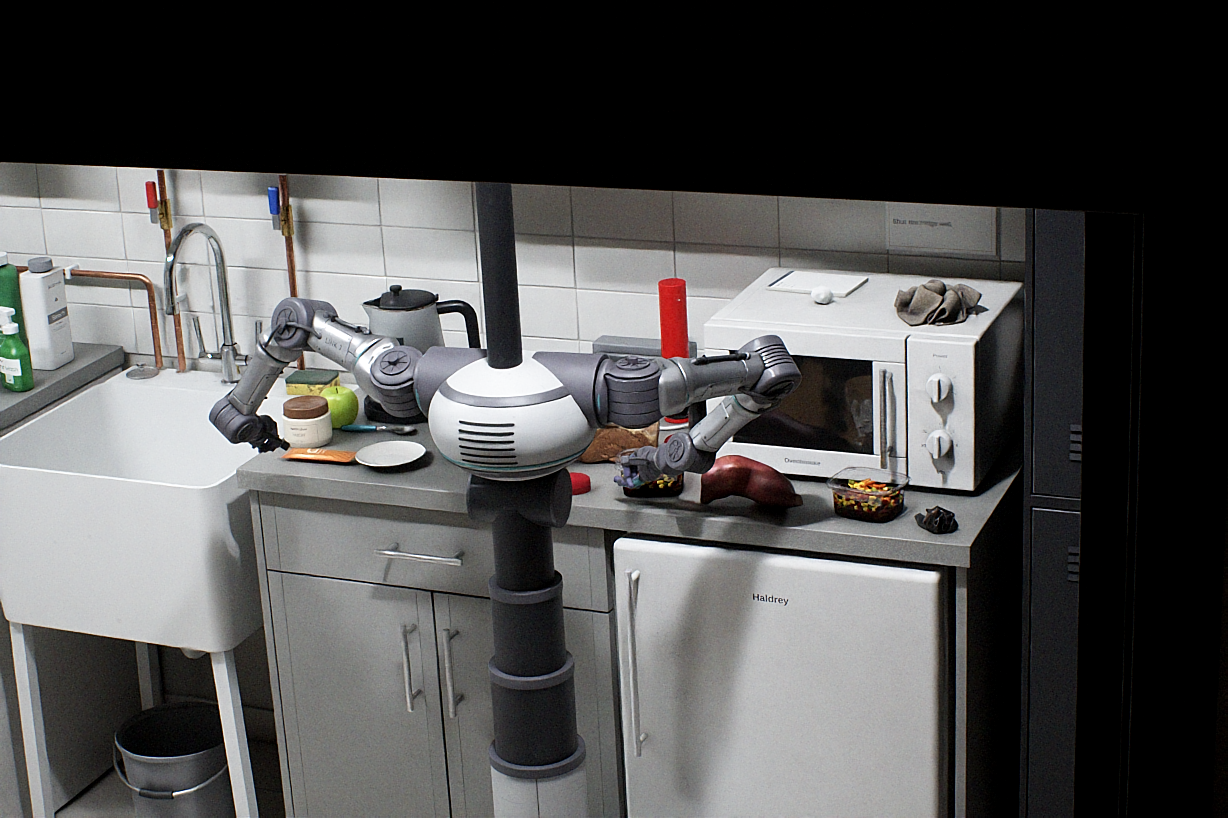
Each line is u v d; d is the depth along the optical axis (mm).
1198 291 749
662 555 3769
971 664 3679
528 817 3600
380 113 851
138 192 4706
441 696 4093
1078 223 3426
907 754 3703
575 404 3379
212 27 912
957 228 4018
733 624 3757
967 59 793
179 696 5093
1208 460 766
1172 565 783
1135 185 746
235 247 4652
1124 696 862
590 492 3872
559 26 851
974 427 3699
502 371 3386
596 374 3389
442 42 873
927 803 3717
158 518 4178
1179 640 790
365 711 4166
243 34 907
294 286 4584
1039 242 3460
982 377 3717
